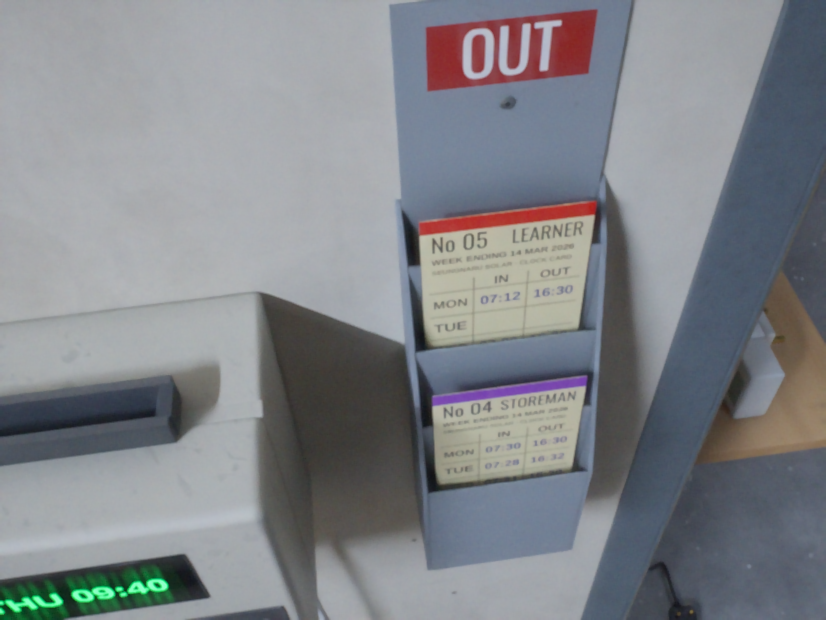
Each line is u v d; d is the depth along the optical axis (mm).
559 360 454
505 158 380
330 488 594
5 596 364
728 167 406
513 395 447
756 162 401
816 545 1676
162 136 349
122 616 401
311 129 356
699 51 353
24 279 400
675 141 389
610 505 677
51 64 317
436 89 346
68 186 362
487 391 442
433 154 373
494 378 459
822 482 1767
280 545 378
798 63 359
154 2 304
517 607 826
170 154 356
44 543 340
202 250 401
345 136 361
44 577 357
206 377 390
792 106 377
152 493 351
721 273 462
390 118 357
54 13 302
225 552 364
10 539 340
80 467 361
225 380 389
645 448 604
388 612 790
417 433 463
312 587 493
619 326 493
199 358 398
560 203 407
